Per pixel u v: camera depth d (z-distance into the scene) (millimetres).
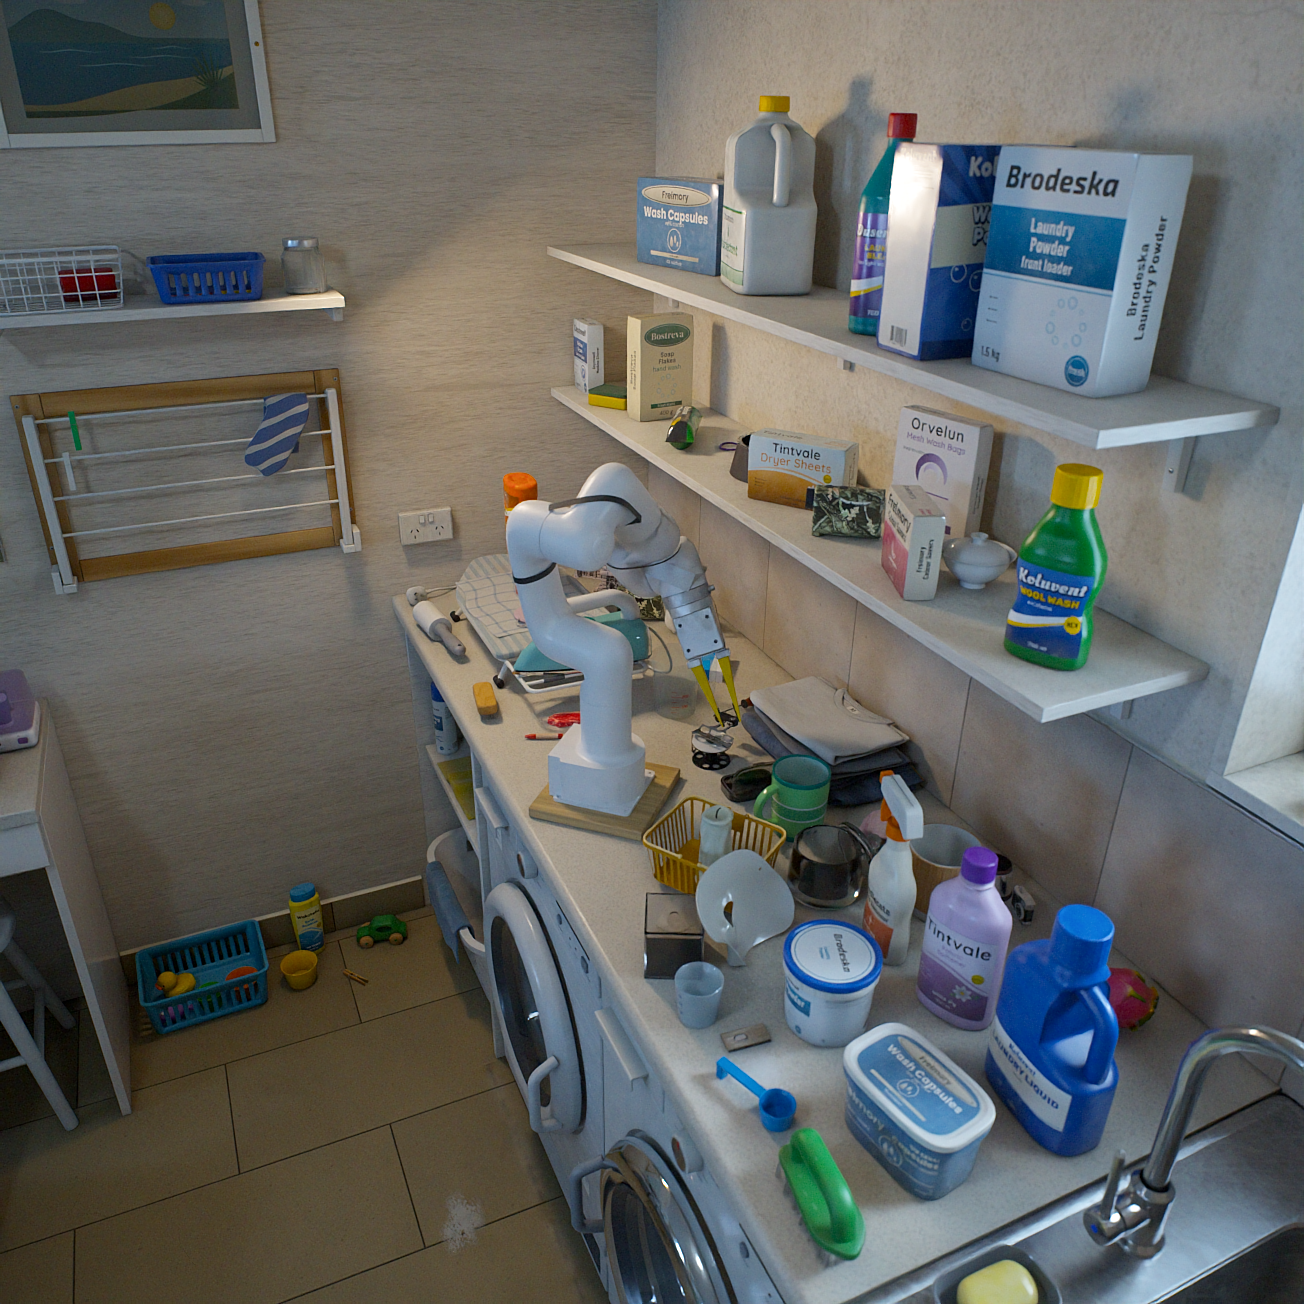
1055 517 1159
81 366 1990
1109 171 1041
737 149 1645
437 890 2527
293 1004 2523
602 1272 1897
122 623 2216
